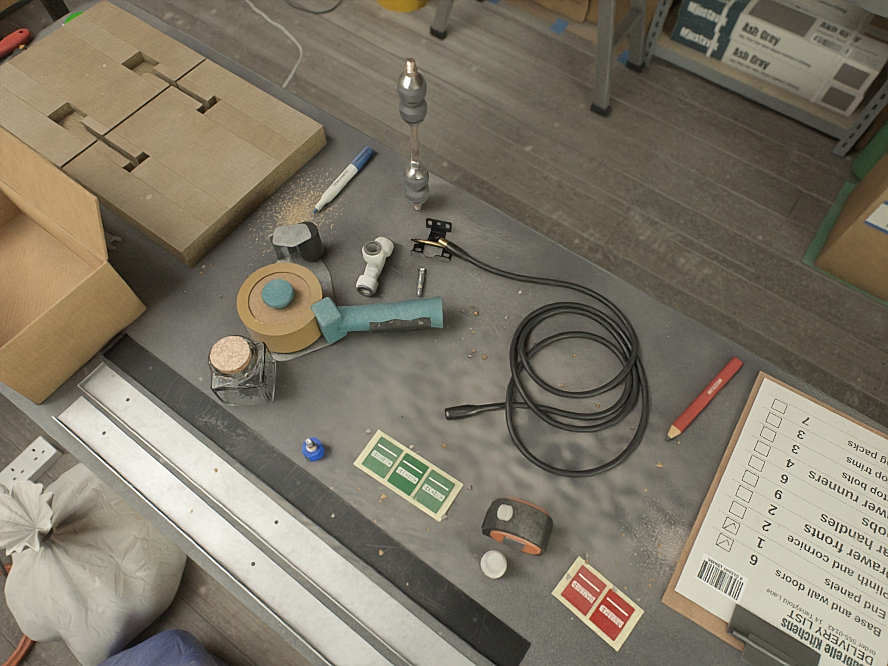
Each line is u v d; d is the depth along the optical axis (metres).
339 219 0.884
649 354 0.792
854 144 2.034
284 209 0.892
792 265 1.814
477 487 0.712
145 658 1.132
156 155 0.886
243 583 0.662
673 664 0.632
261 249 0.860
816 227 1.878
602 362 0.786
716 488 0.712
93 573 1.167
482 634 0.642
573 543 0.685
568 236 1.853
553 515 0.699
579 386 0.771
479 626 0.645
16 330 0.793
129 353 0.783
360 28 2.270
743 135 2.047
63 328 0.717
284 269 0.781
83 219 0.693
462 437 0.739
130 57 0.978
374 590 0.660
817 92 1.949
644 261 1.815
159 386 0.763
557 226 1.869
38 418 0.745
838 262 1.749
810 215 1.898
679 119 2.077
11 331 0.792
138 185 0.860
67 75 0.958
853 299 1.763
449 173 1.960
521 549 0.655
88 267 0.837
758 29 1.916
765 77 2.012
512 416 0.752
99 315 0.752
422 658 0.631
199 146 0.894
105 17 1.020
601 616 0.650
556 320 0.813
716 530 0.689
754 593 0.660
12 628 1.357
